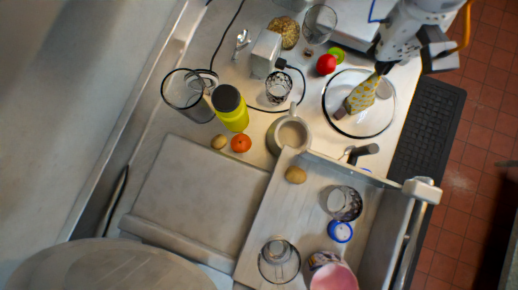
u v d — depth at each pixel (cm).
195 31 77.0
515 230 133.8
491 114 167.0
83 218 60.6
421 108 166.9
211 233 61.6
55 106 44.9
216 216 62.2
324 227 56.5
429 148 162.9
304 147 63.9
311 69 75.6
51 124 45.5
